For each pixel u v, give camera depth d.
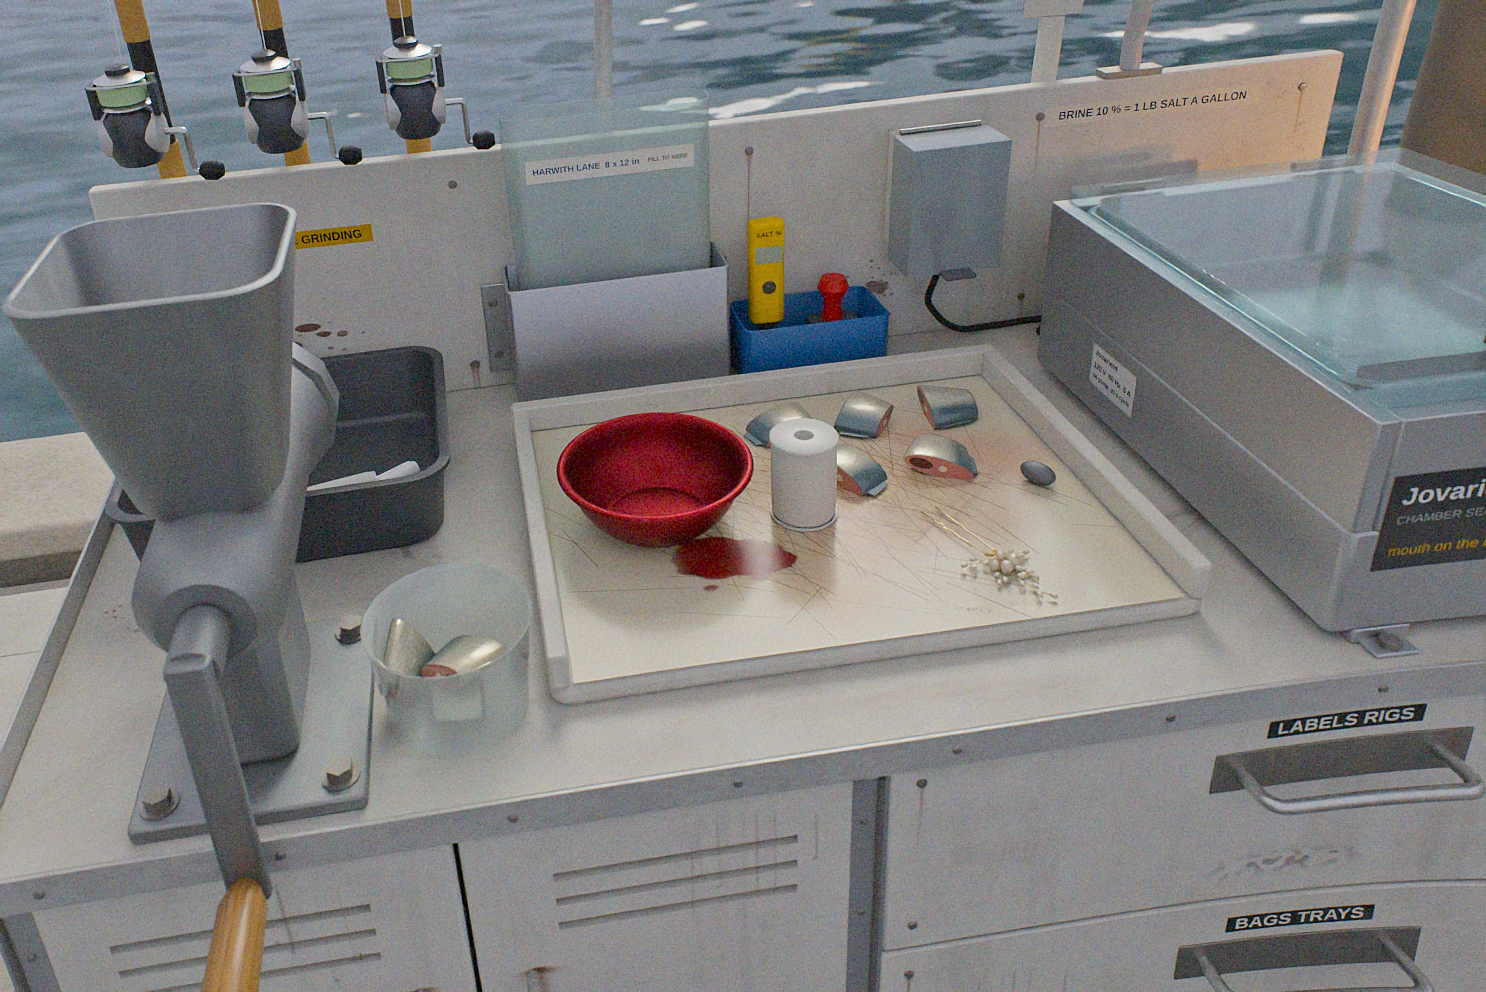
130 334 0.638
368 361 1.171
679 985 0.865
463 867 0.789
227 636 0.684
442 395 1.083
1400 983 0.958
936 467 1.002
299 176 1.124
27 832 0.760
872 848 0.827
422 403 1.188
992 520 0.946
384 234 1.159
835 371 1.135
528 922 0.817
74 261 0.741
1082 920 0.894
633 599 0.889
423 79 1.050
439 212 1.157
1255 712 0.799
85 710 0.856
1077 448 0.985
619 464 1.021
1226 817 0.861
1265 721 0.823
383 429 1.176
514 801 0.750
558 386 1.172
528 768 0.774
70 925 0.764
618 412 1.124
